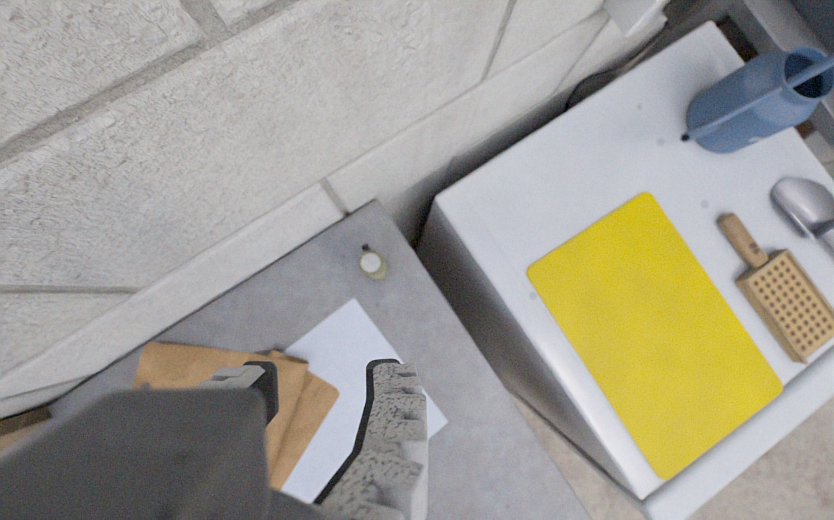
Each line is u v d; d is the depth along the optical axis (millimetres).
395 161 429
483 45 305
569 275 513
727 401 506
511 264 513
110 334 379
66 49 125
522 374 741
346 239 493
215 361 459
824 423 1383
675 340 512
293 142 264
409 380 123
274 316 476
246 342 470
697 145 549
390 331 483
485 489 468
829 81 438
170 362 447
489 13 267
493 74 385
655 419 498
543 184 528
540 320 506
